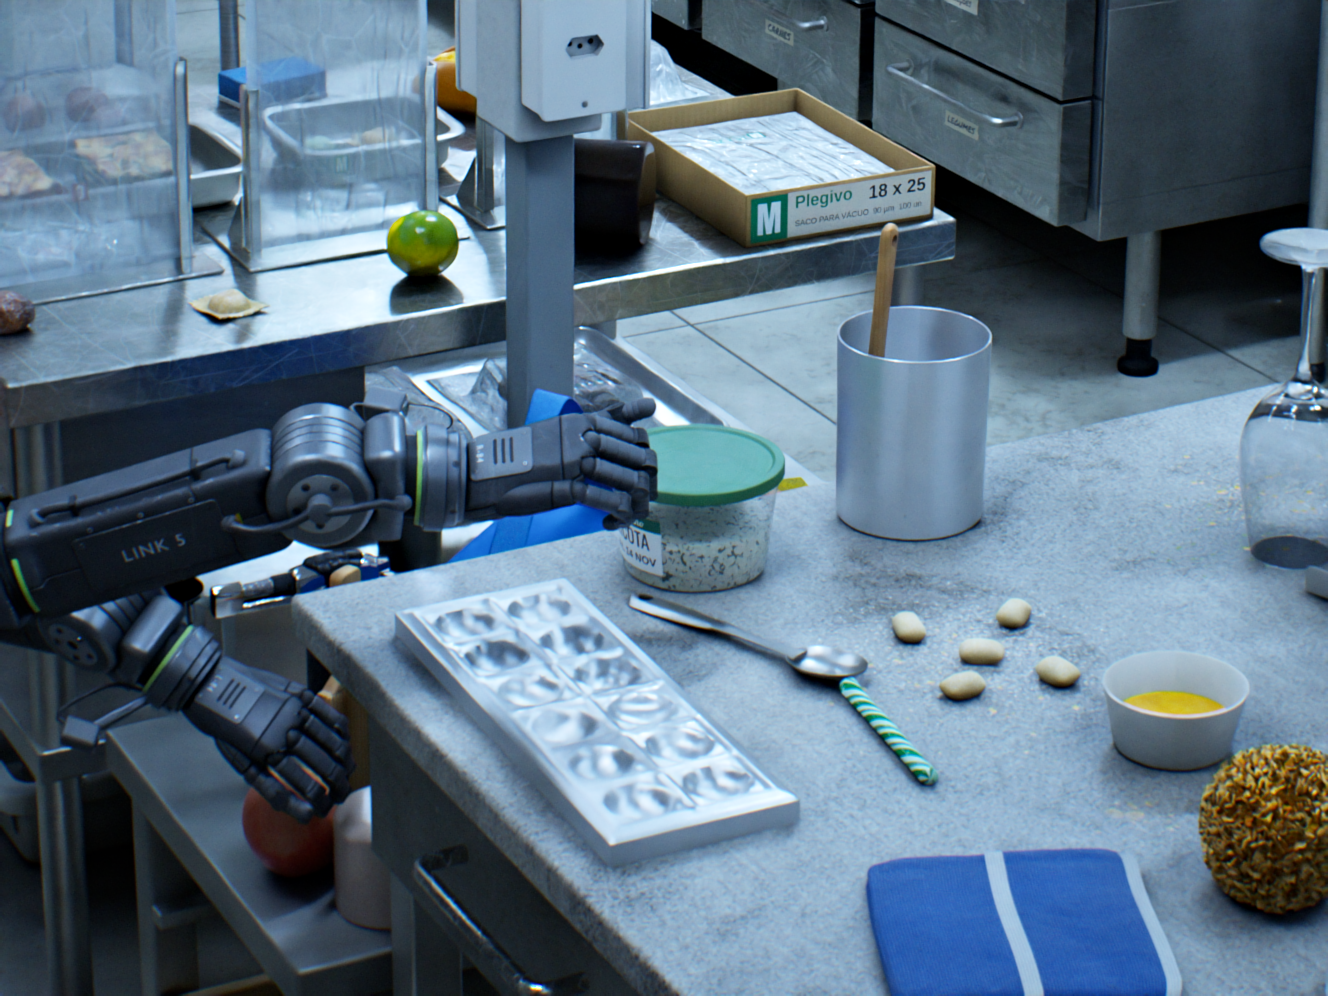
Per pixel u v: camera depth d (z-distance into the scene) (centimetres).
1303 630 225.3
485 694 211.0
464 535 327.5
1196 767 206.4
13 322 282.6
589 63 276.3
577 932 200.0
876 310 239.0
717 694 215.5
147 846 270.8
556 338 288.5
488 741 208.8
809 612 227.0
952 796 203.2
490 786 203.4
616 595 229.0
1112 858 193.8
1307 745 209.8
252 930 244.6
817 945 186.7
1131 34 486.8
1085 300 538.8
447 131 327.1
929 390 234.8
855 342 243.1
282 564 320.4
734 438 235.8
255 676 241.6
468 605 223.2
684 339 519.9
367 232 308.1
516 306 288.3
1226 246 563.9
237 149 318.7
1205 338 523.6
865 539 238.3
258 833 247.2
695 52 666.2
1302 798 188.6
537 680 213.8
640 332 522.4
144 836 271.0
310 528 207.5
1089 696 215.9
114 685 240.7
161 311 289.1
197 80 642.8
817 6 542.8
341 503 207.1
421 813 219.8
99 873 331.9
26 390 273.5
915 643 222.8
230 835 255.7
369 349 288.4
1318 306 502.2
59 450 278.7
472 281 297.6
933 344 244.8
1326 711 214.2
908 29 520.9
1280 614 227.6
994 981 180.4
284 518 207.1
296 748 238.4
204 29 675.5
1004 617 224.6
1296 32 502.1
